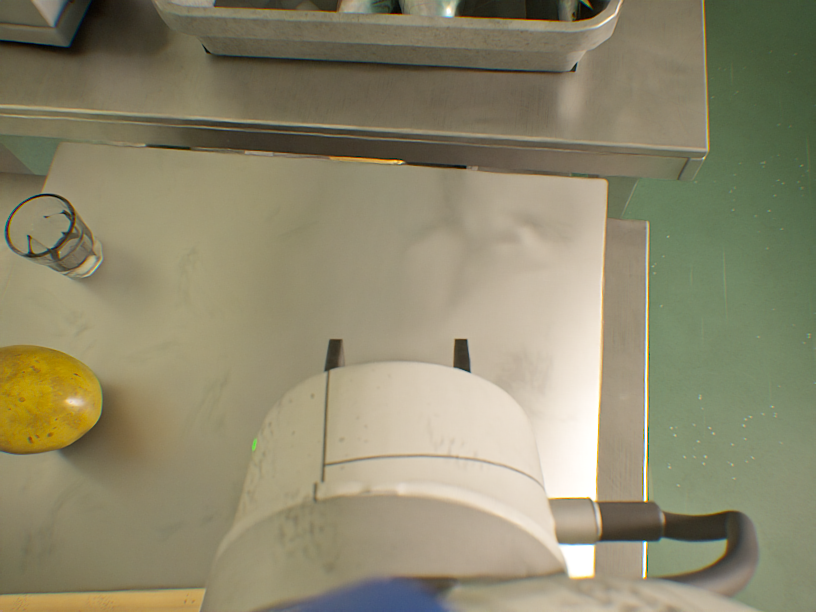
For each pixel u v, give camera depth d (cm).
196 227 53.3
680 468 124.5
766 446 124.7
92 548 44.9
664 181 146.3
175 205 54.2
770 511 120.6
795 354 130.4
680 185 145.7
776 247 138.7
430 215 52.0
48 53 61.4
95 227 54.1
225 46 57.1
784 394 127.8
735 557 13.1
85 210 54.7
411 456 14.8
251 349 49.2
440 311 49.0
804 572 116.6
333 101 56.8
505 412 17.0
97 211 54.6
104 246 53.4
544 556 12.9
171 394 48.4
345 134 56.6
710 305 135.4
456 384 17.0
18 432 42.5
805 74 153.3
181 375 48.9
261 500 14.9
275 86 57.8
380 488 12.5
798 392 127.7
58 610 42.6
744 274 137.1
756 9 161.0
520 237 50.6
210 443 46.9
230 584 12.2
